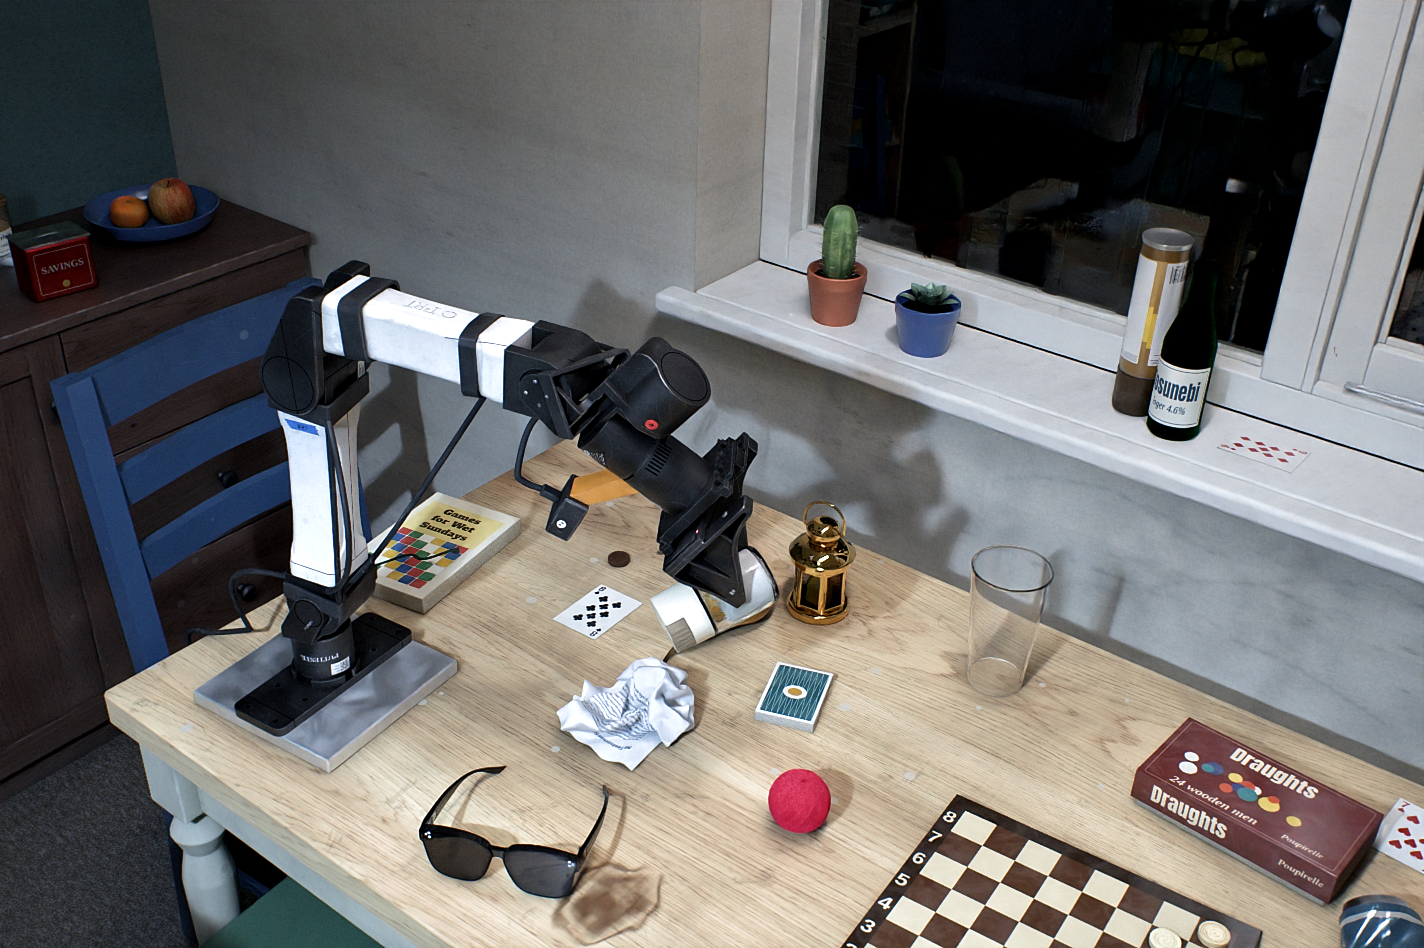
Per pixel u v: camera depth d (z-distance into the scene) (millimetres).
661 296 2005
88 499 1797
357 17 2231
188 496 2493
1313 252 1620
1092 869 1341
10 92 2416
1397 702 1608
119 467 1817
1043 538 1818
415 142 2263
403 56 2201
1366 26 1495
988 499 1848
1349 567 1580
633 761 1451
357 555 1444
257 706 1475
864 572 1761
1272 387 1712
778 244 2088
